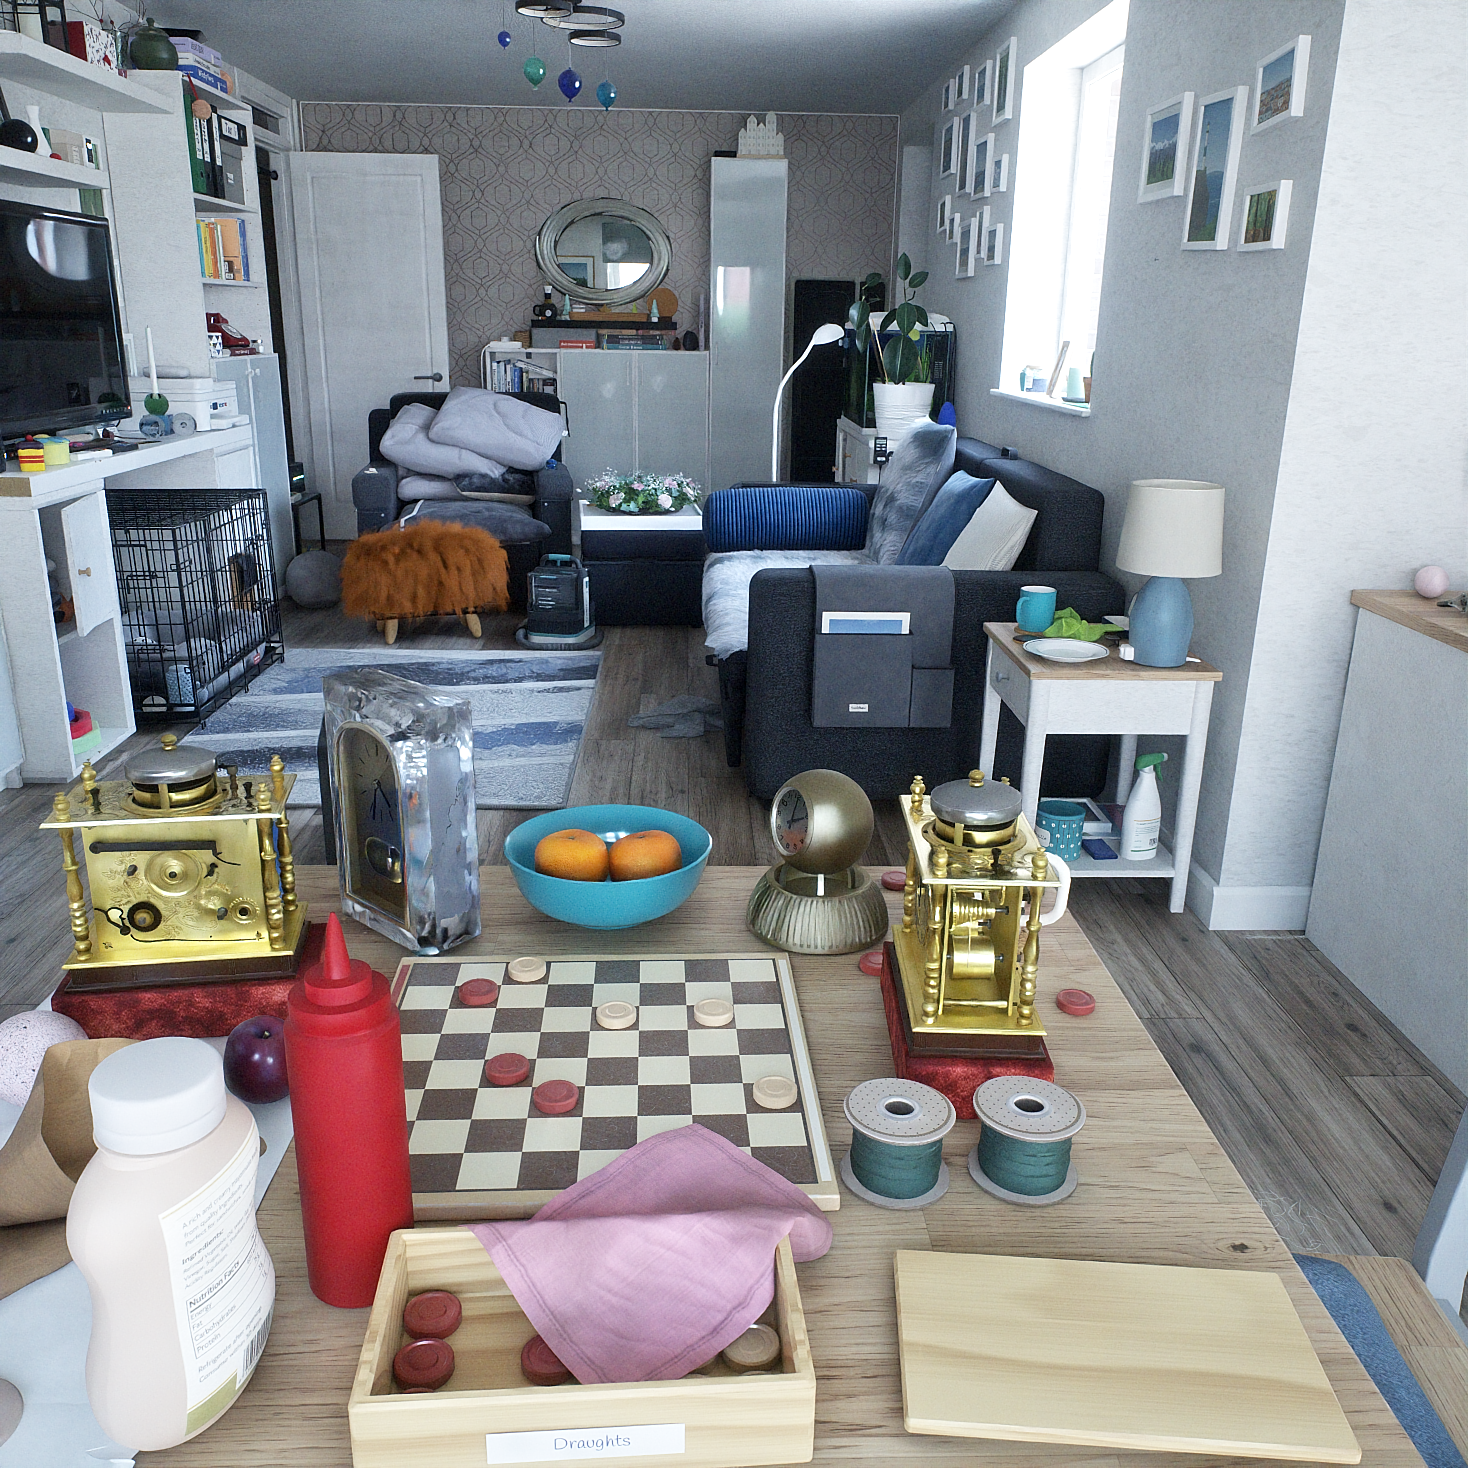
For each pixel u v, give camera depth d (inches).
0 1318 25.64
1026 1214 29.22
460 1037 35.17
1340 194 92.28
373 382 278.38
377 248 270.18
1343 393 96.56
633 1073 33.63
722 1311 24.91
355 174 265.87
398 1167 25.75
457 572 197.63
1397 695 94.59
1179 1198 29.84
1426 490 99.00
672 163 274.56
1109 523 137.35
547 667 185.65
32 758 137.07
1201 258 113.15
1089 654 109.30
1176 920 110.94
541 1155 30.28
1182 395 117.32
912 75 229.92
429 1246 25.66
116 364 167.75
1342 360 95.82
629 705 169.85
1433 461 98.34
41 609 132.26
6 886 113.67
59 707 135.47
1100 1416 23.10
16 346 142.70
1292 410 96.82
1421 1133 82.05
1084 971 40.25
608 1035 35.39
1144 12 127.61
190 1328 22.01
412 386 278.89
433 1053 34.39
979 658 126.49
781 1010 36.82
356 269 271.31
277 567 220.92
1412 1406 37.87
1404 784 93.61
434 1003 36.89
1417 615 91.52
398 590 193.97
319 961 36.76
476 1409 21.76
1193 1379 23.95
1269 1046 91.70
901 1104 30.28
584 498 283.72
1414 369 96.19
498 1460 22.08
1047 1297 25.90
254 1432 23.20
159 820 33.75
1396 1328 41.70
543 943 41.47
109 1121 20.88
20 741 135.69
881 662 124.02
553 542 218.26
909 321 203.42
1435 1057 89.58
